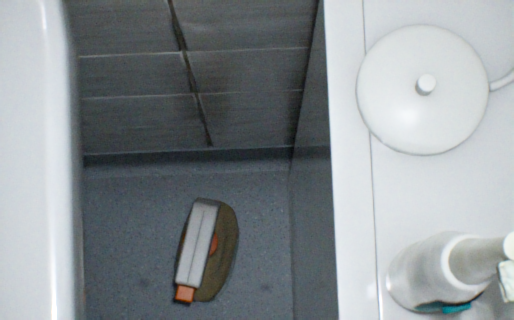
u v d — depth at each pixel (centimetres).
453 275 41.3
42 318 57.5
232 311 139.8
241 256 140.6
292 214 126.3
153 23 77.2
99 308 140.0
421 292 46.1
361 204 57.0
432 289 44.2
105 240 141.1
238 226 137.8
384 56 56.7
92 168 141.7
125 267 140.6
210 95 101.5
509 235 33.6
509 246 33.5
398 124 56.3
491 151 57.3
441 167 57.2
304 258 97.2
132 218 141.4
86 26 77.3
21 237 58.0
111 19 75.8
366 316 56.3
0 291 57.7
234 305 139.9
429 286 44.3
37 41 59.3
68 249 58.2
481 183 57.1
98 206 141.6
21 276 57.8
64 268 57.8
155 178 142.0
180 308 139.9
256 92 101.0
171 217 141.3
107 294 140.2
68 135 59.0
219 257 124.2
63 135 58.8
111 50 84.1
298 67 92.0
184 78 94.4
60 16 59.8
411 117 56.3
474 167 57.2
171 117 111.3
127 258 140.8
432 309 49.0
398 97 56.4
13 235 58.0
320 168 67.5
